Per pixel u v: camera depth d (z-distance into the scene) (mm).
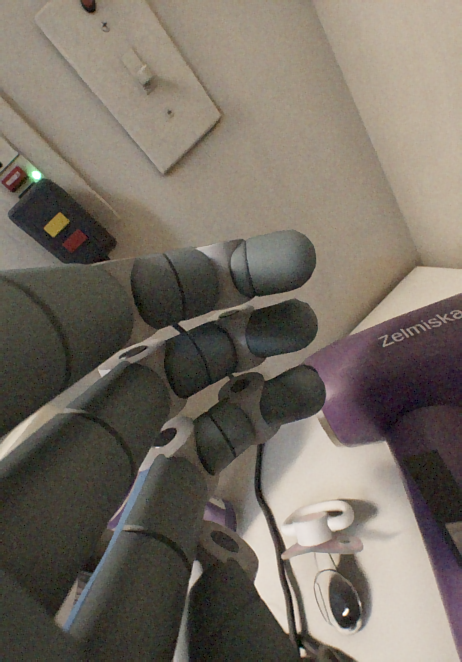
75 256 174
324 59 219
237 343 109
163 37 179
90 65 172
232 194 229
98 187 197
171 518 72
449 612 114
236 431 103
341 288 295
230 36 194
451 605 113
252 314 110
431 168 230
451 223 255
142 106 186
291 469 241
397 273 314
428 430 148
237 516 244
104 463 56
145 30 175
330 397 177
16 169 173
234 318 106
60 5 159
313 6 205
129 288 76
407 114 212
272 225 248
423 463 141
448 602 115
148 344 105
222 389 123
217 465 99
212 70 197
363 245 287
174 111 193
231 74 202
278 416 108
